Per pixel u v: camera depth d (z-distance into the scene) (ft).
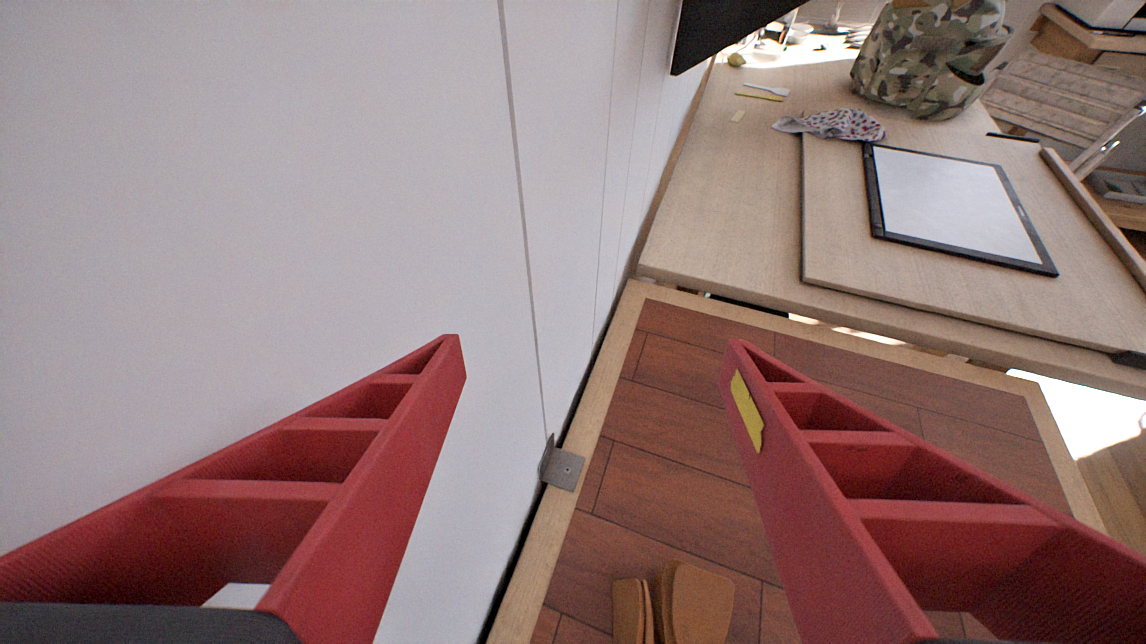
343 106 0.305
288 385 0.325
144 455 0.243
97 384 0.213
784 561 0.228
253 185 0.259
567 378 1.451
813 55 4.178
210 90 0.225
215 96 0.228
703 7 1.566
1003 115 5.236
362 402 0.274
